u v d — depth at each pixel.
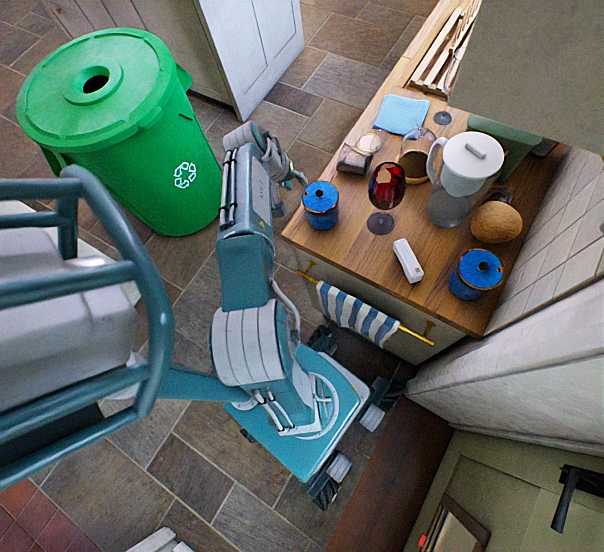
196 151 1.733
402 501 1.492
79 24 2.483
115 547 1.550
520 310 0.666
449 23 1.214
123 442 1.712
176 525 1.556
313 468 0.839
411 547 1.354
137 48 1.482
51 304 0.228
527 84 0.305
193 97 2.560
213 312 1.914
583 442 0.677
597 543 0.578
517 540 0.791
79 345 0.260
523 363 0.523
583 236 0.554
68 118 1.367
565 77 0.285
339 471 1.208
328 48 2.594
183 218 1.948
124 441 1.713
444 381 0.955
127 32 1.531
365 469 1.555
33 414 0.201
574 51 0.267
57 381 0.275
